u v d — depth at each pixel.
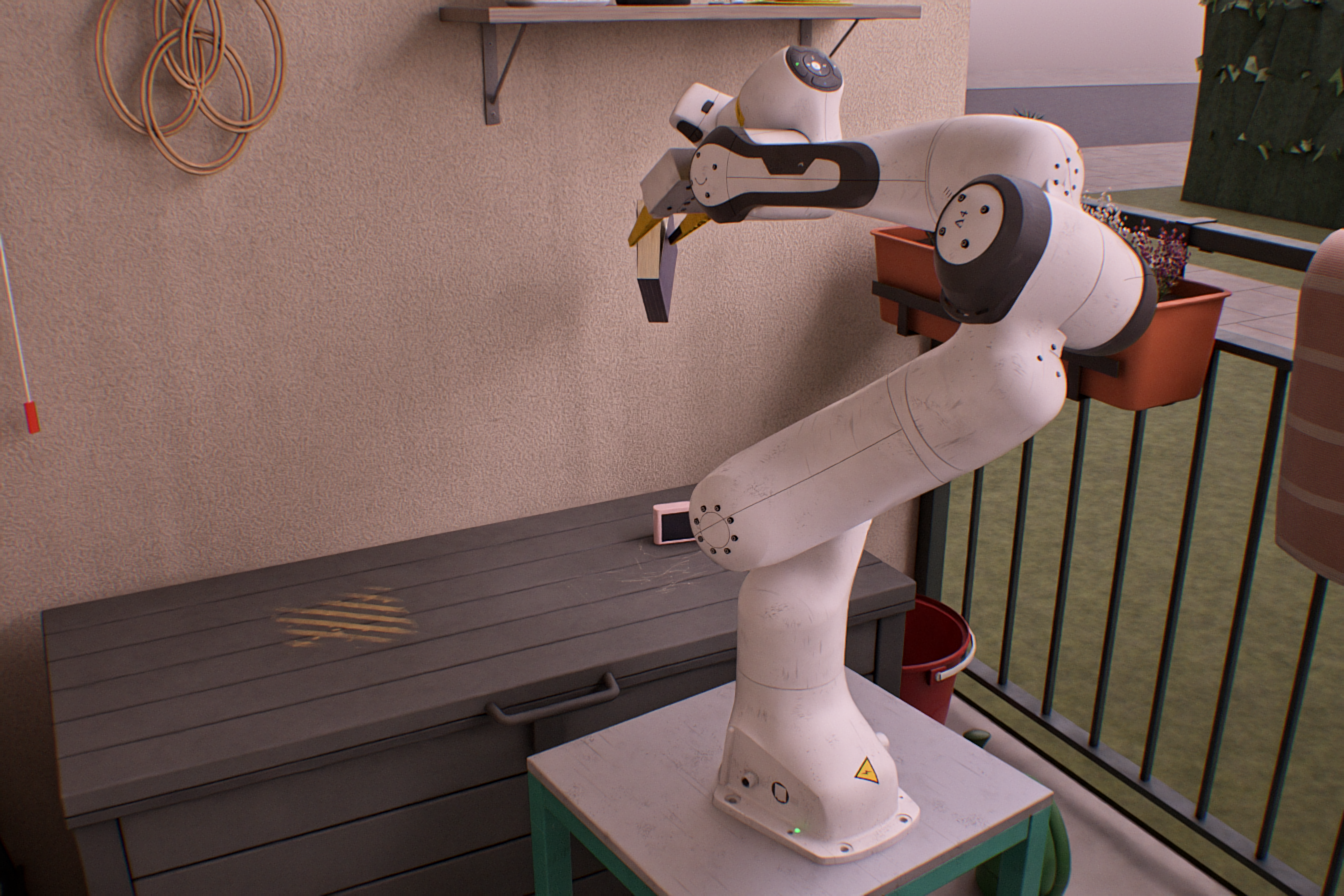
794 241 2.056
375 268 1.746
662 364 2.013
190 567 1.755
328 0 1.605
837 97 1.317
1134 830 2.032
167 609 1.623
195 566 1.758
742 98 1.361
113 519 1.683
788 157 1.207
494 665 1.491
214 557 1.767
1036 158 1.039
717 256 1.997
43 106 1.487
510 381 1.898
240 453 1.738
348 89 1.652
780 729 1.244
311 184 1.669
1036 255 0.959
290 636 1.556
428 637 1.556
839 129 1.330
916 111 2.088
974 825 1.254
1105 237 1.005
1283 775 1.728
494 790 1.505
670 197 1.476
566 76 1.788
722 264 2.006
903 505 2.354
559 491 1.998
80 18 1.476
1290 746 1.711
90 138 1.524
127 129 1.541
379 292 1.760
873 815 1.230
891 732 1.417
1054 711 2.169
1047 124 1.058
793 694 1.240
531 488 1.972
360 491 1.840
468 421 1.886
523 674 1.472
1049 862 1.810
